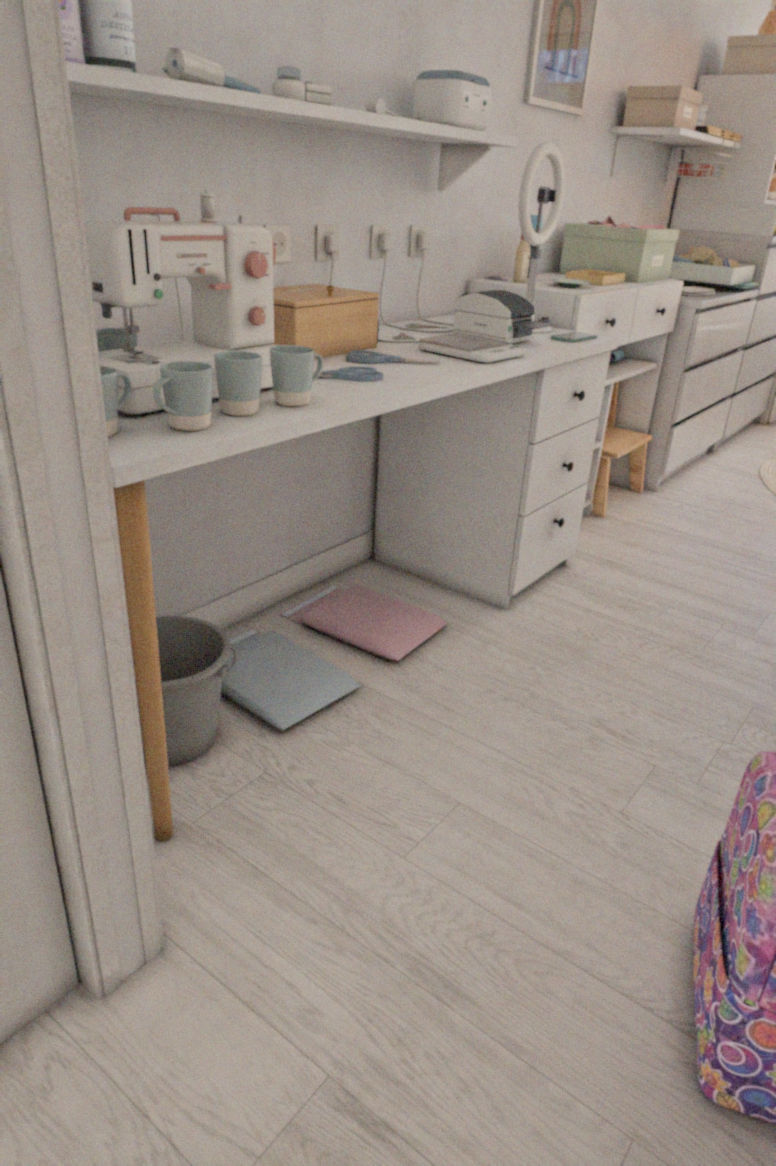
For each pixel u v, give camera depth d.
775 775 1.077
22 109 0.709
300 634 2.149
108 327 1.609
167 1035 1.132
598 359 2.268
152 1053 1.108
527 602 2.394
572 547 2.575
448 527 2.374
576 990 1.233
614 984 1.247
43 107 0.719
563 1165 1.010
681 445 3.384
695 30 3.349
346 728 1.791
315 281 2.033
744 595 2.522
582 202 3.033
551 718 1.870
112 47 1.291
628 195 3.333
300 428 1.332
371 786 1.624
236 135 1.708
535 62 2.465
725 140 3.275
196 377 1.184
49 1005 1.158
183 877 1.387
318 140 1.895
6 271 0.738
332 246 1.996
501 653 2.121
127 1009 1.164
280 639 2.047
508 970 1.258
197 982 1.209
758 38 3.315
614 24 2.810
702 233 3.675
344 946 1.280
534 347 2.075
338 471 2.355
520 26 2.382
